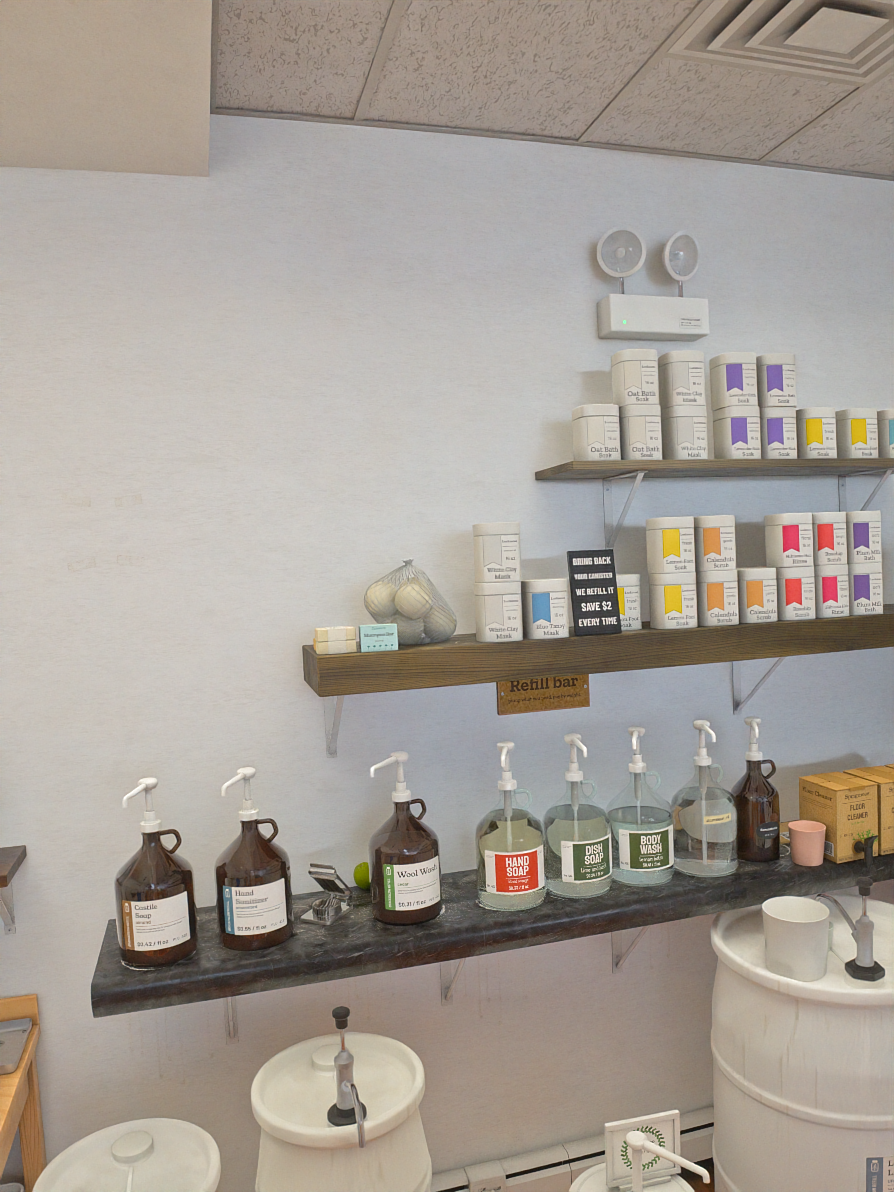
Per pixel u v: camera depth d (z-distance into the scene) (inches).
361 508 86.52
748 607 86.60
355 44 72.07
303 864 85.89
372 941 74.25
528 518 91.33
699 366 85.82
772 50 72.72
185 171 80.11
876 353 102.87
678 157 95.03
